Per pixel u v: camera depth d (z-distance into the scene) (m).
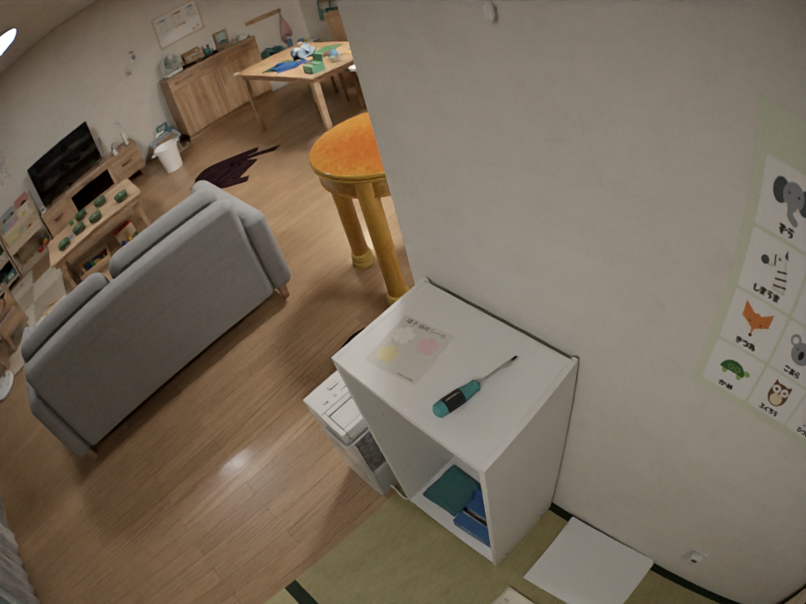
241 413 2.062
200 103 4.777
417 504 1.554
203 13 4.550
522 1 0.496
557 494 1.399
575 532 1.338
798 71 0.240
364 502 1.644
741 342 0.536
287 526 1.618
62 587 1.352
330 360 2.183
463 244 0.958
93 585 1.404
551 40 0.510
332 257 2.723
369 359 0.991
